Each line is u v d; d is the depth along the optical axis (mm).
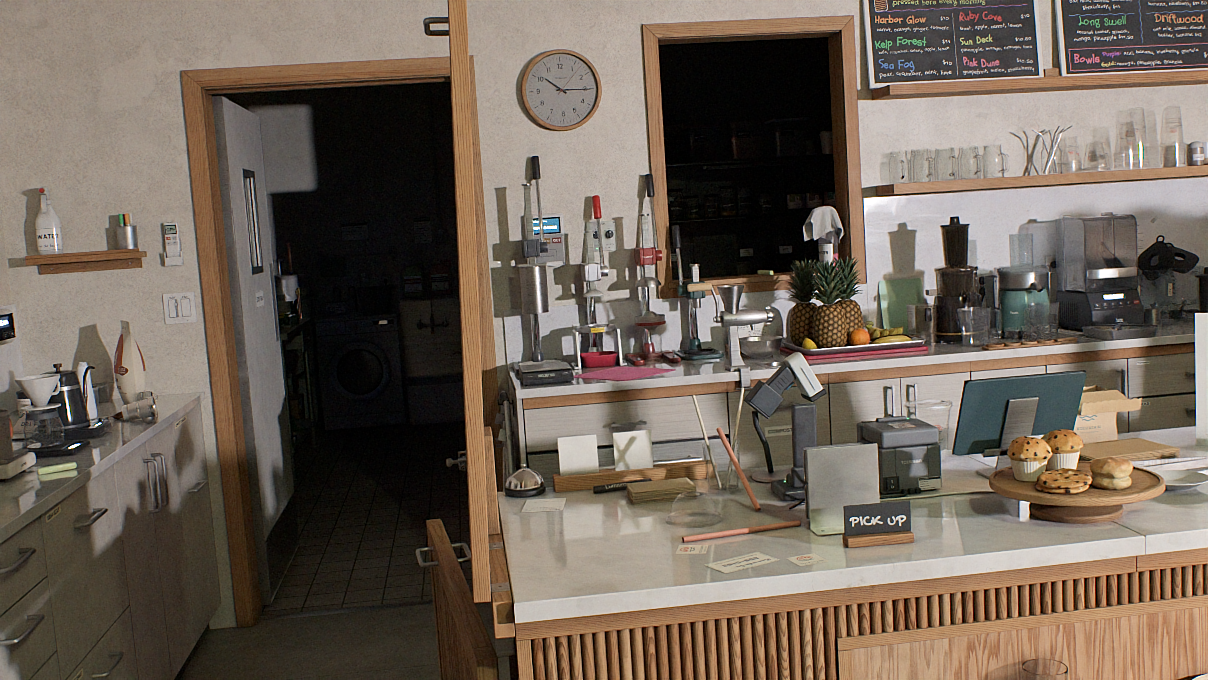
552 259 4525
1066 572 1875
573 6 4473
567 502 2335
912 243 4722
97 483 3134
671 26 4511
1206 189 4863
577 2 4474
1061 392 2277
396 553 5428
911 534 1905
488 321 4530
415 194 9368
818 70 7000
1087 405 2400
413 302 9446
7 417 2973
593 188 4549
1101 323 4432
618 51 4511
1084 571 1878
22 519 2537
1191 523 1907
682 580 1794
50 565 2737
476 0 4425
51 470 2988
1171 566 1898
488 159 4488
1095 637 2118
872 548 1893
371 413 8902
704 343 4652
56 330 4345
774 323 4680
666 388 4027
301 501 6615
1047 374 2254
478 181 4474
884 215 4696
